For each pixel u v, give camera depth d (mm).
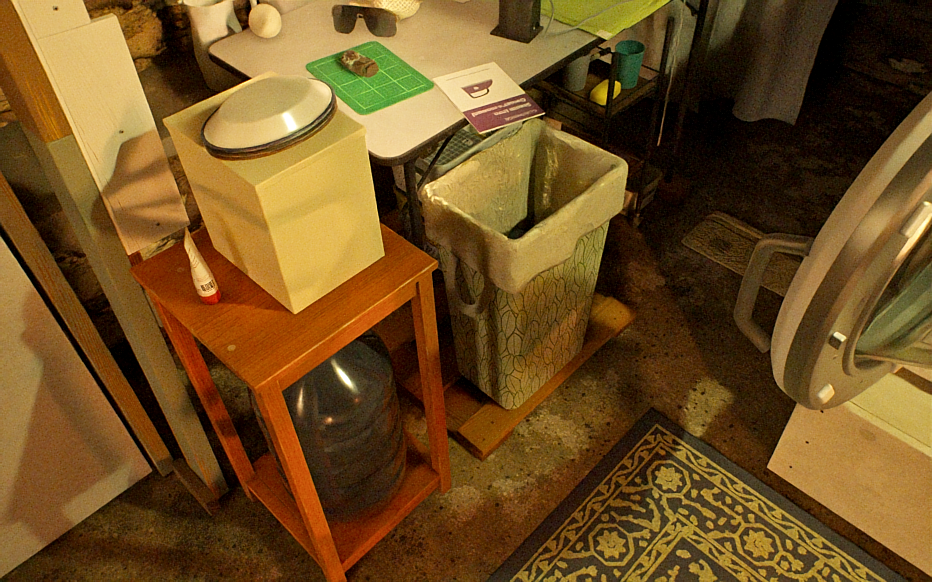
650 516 1660
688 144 2637
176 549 1640
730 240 2276
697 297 2124
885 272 808
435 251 2219
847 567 1575
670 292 2140
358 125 1043
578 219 1479
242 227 1078
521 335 1596
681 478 1722
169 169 1203
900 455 1413
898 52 2806
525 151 1644
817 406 988
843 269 775
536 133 1643
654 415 1843
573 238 1480
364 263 1188
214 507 1673
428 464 1666
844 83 2882
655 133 2688
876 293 823
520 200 1717
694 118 2747
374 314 1178
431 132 1389
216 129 987
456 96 1467
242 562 1615
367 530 1561
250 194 983
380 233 1180
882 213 744
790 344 863
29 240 1247
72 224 1213
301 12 1731
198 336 1107
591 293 1767
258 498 1634
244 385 1942
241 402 1905
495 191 1642
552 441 1803
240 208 1040
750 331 932
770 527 1638
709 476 1725
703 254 2241
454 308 1702
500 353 1656
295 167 984
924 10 2661
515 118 1409
